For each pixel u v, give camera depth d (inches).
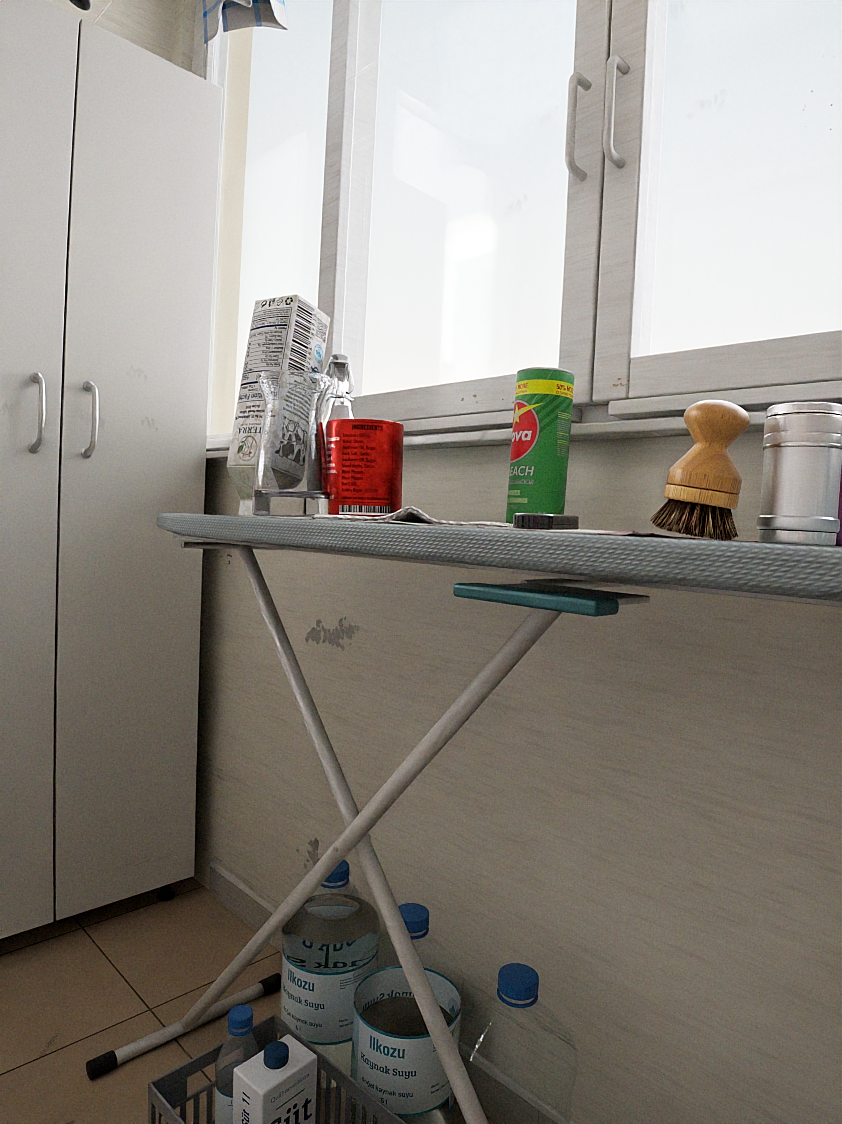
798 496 18.73
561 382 30.32
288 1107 33.03
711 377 31.33
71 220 50.49
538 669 38.12
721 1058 30.97
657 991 33.19
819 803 28.27
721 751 31.13
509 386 39.36
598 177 35.28
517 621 39.11
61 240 50.13
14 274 48.14
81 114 50.30
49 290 49.85
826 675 28.11
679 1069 32.36
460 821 42.13
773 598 17.47
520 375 30.95
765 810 29.77
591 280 35.61
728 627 30.92
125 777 56.57
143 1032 45.41
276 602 55.82
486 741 40.70
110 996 48.68
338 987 41.23
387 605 46.63
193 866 61.50
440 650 43.25
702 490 19.04
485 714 40.75
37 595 50.88
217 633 62.43
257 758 57.92
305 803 53.22
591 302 35.63
